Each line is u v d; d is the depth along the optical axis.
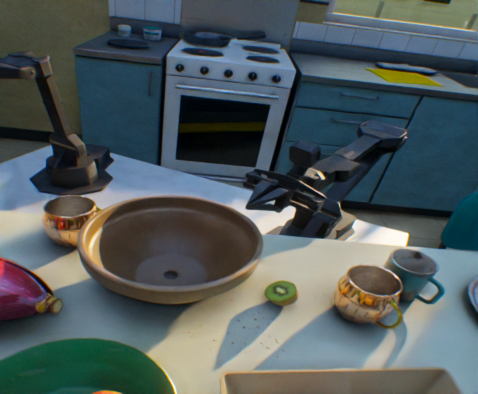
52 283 0.694
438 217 2.448
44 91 0.997
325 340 0.654
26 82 2.461
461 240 1.082
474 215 1.043
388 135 0.953
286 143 2.053
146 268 0.743
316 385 0.544
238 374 0.523
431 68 2.375
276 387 0.537
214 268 0.747
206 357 0.599
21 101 2.542
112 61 1.786
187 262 0.772
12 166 1.251
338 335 0.667
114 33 2.177
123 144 2.062
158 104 1.918
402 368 0.558
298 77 1.895
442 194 2.261
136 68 1.805
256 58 1.927
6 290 0.568
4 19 2.227
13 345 0.579
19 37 2.289
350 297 0.655
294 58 2.148
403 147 2.064
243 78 1.854
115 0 2.159
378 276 0.716
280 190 0.696
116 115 1.956
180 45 2.033
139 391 0.510
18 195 1.113
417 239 2.201
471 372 0.632
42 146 2.670
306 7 2.179
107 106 1.926
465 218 1.046
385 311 0.653
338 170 0.827
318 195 0.713
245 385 0.529
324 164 0.844
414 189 2.239
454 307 0.761
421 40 2.285
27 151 2.581
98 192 1.176
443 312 0.745
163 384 0.494
